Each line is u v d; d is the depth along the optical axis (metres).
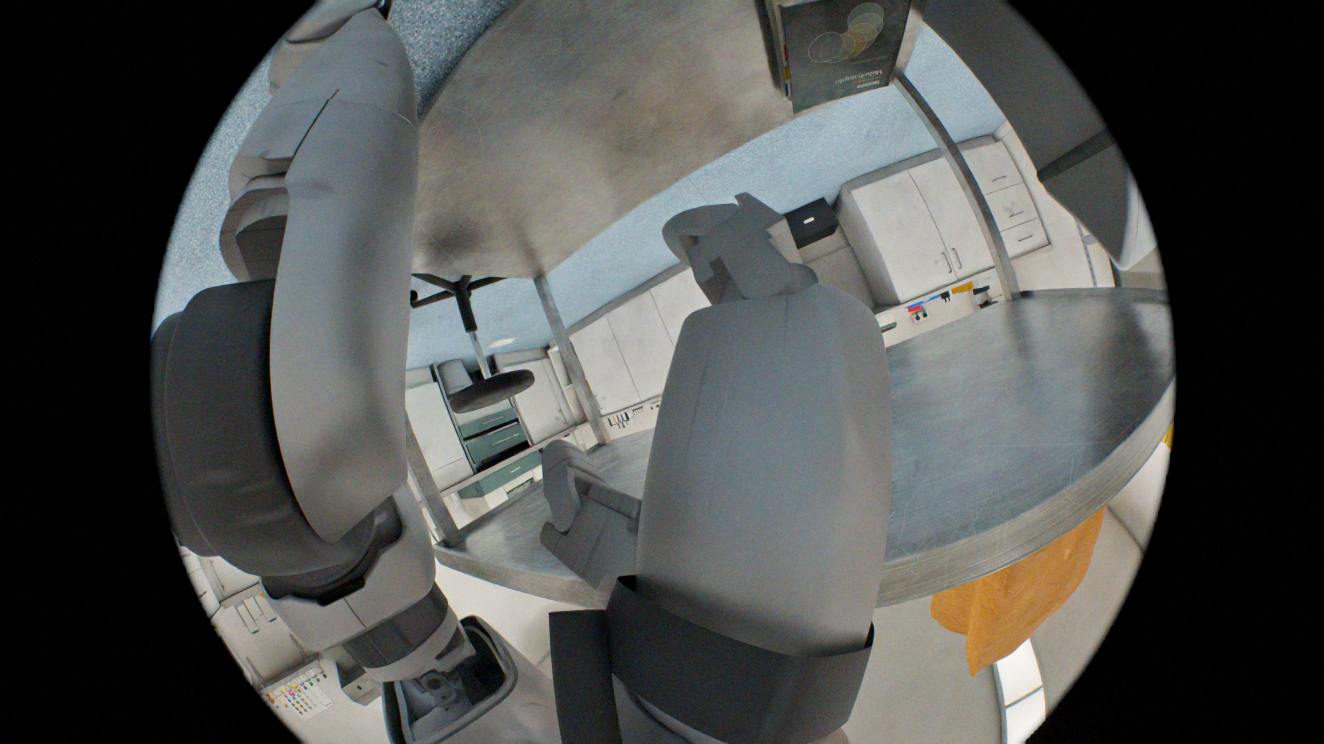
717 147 0.651
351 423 0.054
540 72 0.294
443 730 0.069
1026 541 0.086
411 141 0.080
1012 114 0.212
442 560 0.446
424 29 0.189
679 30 0.286
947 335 0.494
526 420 2.355
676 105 0.466
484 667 0.195
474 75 0.246
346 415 0.053
